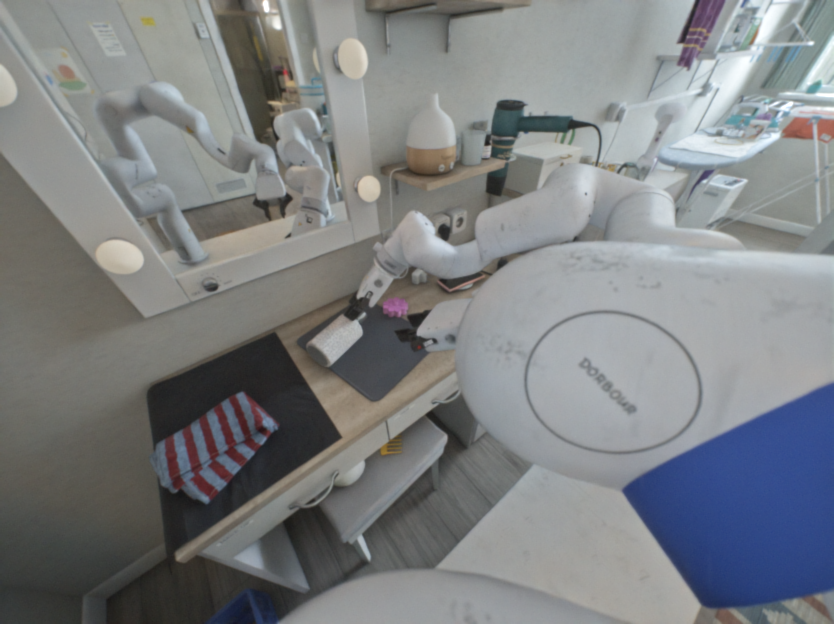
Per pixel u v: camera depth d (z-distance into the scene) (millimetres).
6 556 738
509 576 496
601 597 474
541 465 94
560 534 537
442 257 592
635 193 434
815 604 945
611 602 469
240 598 878
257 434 597
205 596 1004
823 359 61
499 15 804
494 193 1022
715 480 64
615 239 389
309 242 766
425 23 699
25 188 463
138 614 976
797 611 934
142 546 1001
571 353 75
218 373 745
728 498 62
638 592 477
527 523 550
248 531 557
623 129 1579
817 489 55
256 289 780
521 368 81
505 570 502
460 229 1094
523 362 80
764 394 63
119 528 905
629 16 1136
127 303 622
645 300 72
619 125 1405
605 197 456
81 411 674
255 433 599
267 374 738
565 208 395
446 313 506
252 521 547
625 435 73
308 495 627
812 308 65
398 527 1135
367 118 729
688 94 1843
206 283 644
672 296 71
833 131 2133
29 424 626
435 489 1231
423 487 1238
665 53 1442
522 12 842
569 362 75
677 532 69
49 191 457
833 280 68
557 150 1018
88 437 712
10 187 454
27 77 395
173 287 628
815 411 59
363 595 56
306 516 1171
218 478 541
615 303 74
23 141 419
